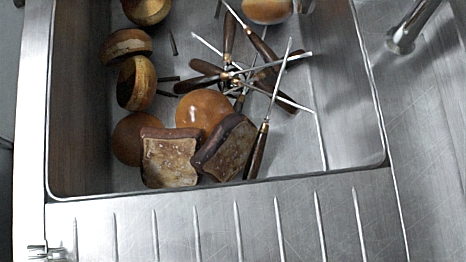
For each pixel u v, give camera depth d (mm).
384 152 502
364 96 551
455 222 476
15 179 482
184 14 849
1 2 1588
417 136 508
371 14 559
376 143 525
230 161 707
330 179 490
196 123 679
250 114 787
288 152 767
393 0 568
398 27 512
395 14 561
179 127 694
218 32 837
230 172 721
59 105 544
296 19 850
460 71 470
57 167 516
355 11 561
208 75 754
